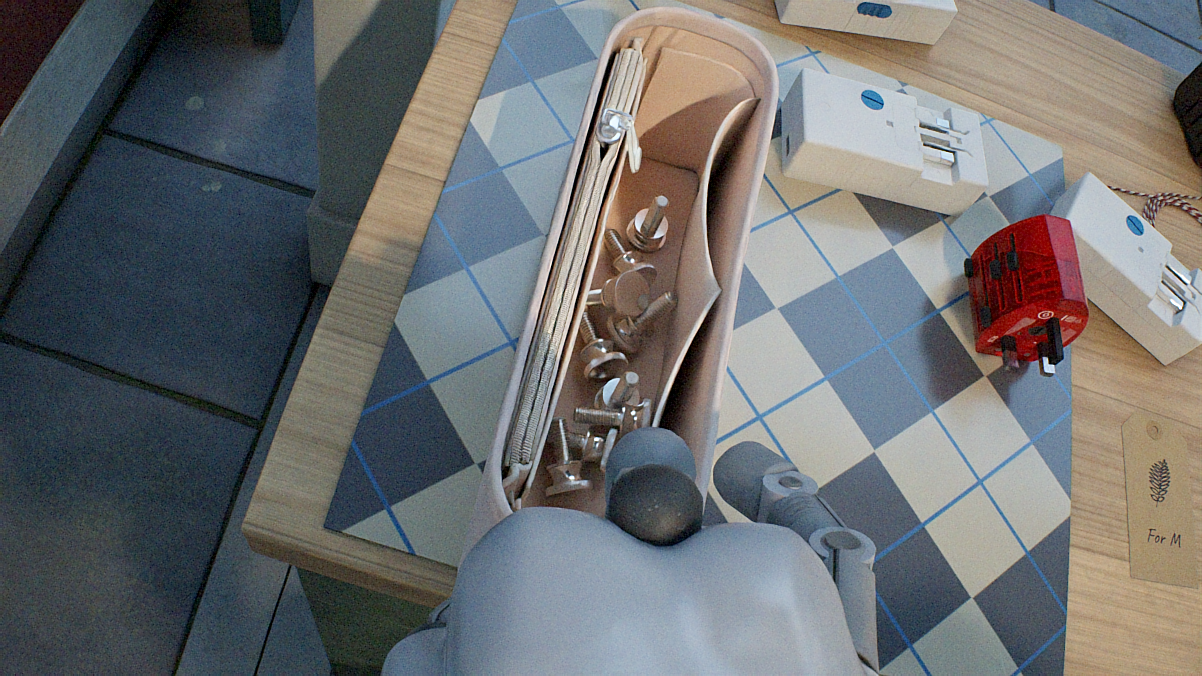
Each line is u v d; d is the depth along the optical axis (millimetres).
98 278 1223
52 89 1146
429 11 835
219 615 1083
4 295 1185
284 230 1317
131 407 1163
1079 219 506
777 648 160
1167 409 510
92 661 1022
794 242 493
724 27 414
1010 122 577
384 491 392
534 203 468
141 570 1082
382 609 581
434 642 184
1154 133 612
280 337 1251
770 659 159
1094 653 434
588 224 359
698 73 436
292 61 1442
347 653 811
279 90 1415
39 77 1103
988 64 596
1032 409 484
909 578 428
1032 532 453
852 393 463
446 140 475
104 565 1073
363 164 1057
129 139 1327
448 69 495
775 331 468
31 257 1216
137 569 1081
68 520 1083
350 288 430
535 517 177
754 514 282
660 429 227
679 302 418
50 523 1076
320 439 398
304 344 1254
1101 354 514
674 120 463
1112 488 478
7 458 1094
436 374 419
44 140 1168
